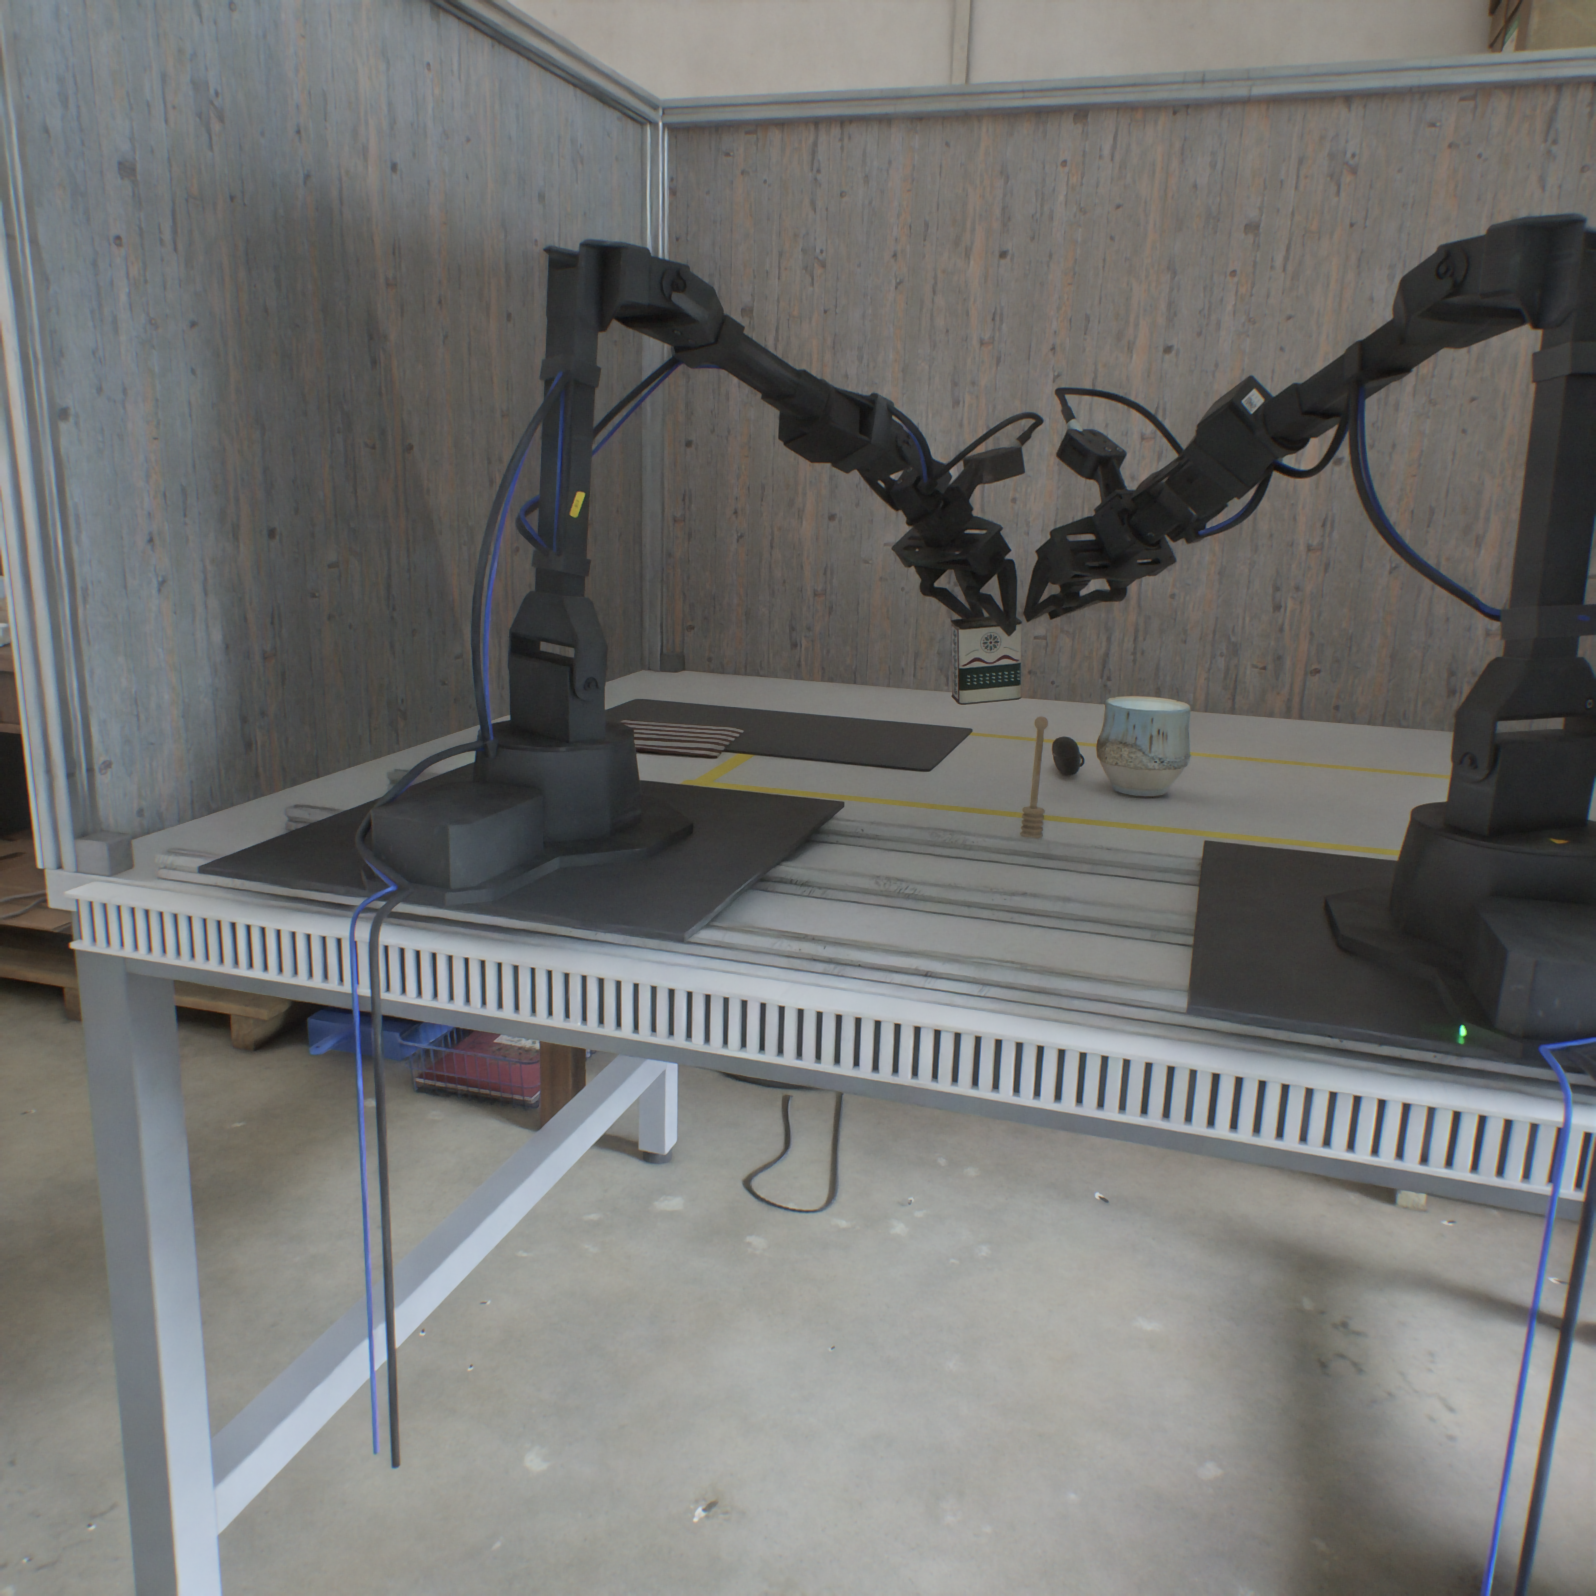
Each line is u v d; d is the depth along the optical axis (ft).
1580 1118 2.405
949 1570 4.795
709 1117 7.957
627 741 3.522
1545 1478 2.436
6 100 3.063
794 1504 5.067
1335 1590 4.778
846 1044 2.786
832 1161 7.506
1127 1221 7.012
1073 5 7.916
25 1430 5.349
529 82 5.304
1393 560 5.810
